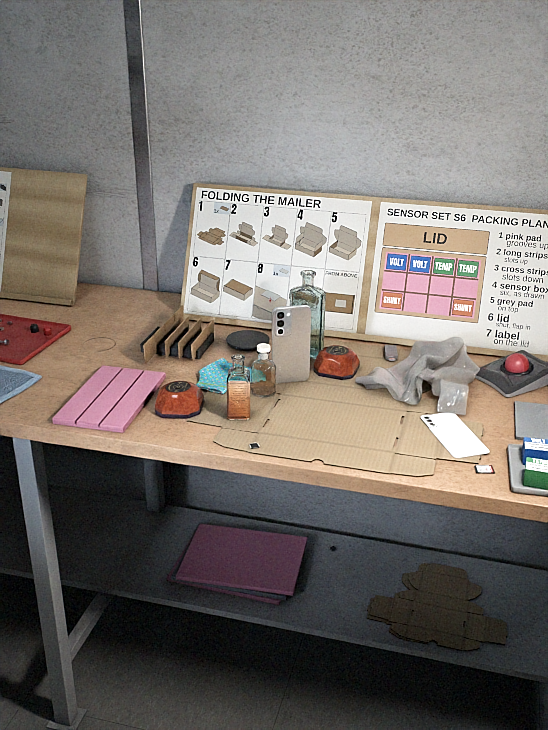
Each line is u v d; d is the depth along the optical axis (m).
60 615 1.882
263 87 1.903
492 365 1.767
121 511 2.421
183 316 1.981
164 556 2.246
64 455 2.531
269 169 1.981
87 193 2.133
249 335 1.916
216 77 1.921
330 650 2.232
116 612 2.352
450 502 1.405
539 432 1.553
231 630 2.293
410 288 1.897
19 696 2.093
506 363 1.736
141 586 2.141
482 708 2.070
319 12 1.804
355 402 1.657
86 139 2.070
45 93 2.046
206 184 2.003
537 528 2.212
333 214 1.933
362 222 1.918
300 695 2.099
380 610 2.062
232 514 2.460
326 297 1.943
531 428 1.565
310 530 2.349
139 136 2.026
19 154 2.136
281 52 1.860
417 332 1.896
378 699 2.090
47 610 1.855
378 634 2.000
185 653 2.219
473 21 1.734
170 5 1.879
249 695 2.098
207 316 2.000
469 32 1.745
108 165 2.085
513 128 1.802
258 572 2.137
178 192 2.067
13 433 1.592
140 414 1.614
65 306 2.088
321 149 1.929
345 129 1.895
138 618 2.332
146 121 2.005
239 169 2.000
